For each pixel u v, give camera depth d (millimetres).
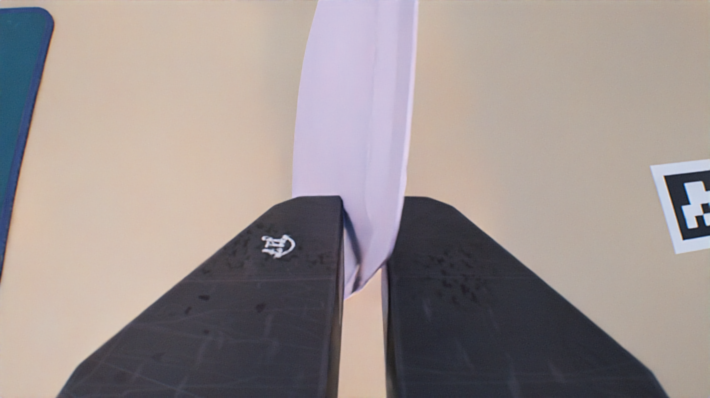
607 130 300
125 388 61
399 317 75
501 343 70
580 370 64
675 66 319
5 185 261
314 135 137
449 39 311
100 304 250
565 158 292
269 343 70
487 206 280
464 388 62
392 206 62
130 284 254
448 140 290
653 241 280
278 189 275
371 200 82
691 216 286
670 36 326
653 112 306
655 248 279
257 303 78
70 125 278
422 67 303
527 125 297
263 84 293
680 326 266
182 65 293
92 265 255
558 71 310
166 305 78
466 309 77
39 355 240
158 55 295
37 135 275
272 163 279
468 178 284
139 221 264
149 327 73
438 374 64
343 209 115
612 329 263
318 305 78
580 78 309
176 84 290
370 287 262
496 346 69
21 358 239
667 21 330
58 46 293
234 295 80
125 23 300
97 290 252
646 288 272
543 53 313
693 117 308
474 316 75
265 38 302
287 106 290
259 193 273
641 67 316
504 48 312
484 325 73
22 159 269
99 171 271
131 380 63
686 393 255
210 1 308
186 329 73
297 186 171
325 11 141
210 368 65
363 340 254
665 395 59
